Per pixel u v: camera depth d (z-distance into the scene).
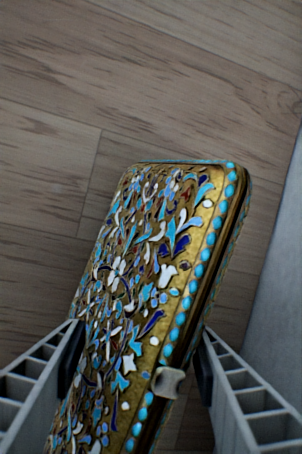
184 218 0.109
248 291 0.202
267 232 0.201
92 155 0.168
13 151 0.157
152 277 0.113
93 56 0.163
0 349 0.165
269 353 0.189
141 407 0.104
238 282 0.199
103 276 0.145
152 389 0.103
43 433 0.087
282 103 0.195
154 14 0.169
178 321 0.104
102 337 0.128
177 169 0.125
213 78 0.182
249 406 0.088
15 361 0.096
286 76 0.194
